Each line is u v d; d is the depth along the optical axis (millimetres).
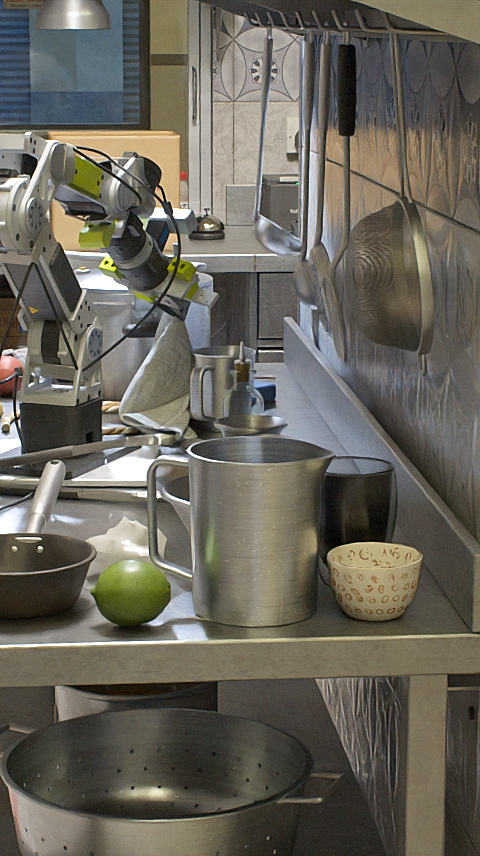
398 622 1891
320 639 1845
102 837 2003
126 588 1846
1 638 1840
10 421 2802
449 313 2077
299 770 2176
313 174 3118
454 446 2063
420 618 1903
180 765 2300
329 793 2050
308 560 1886
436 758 1899
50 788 2241
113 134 4567
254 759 2259
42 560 2000
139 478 2433
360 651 1850
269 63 3098
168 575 2049
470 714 1952
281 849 2084
